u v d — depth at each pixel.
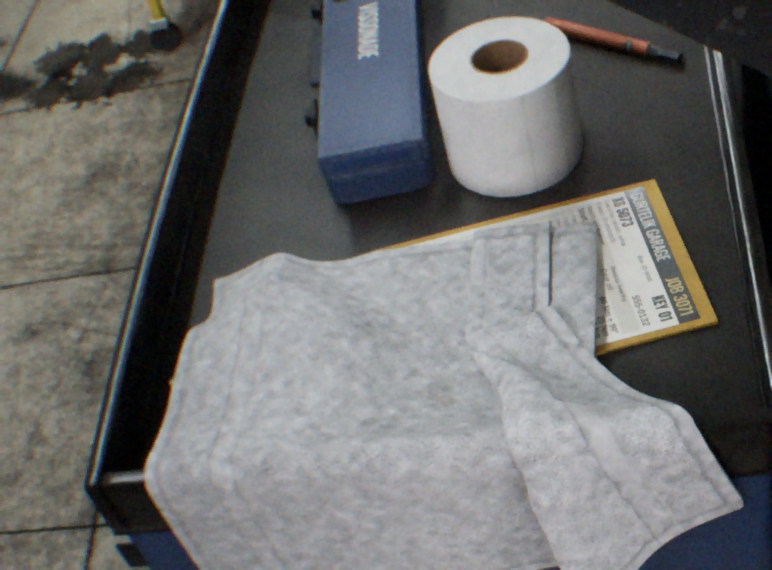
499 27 1.008
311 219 1.013
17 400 2.127
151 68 2.759
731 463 0.842
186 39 2.828
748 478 0.862
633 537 0.853
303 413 0.834
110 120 2.642
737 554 0.931
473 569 0.892
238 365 0.863
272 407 0.837
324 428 0.822
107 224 2.420
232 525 0.823
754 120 1.286
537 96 0.959
